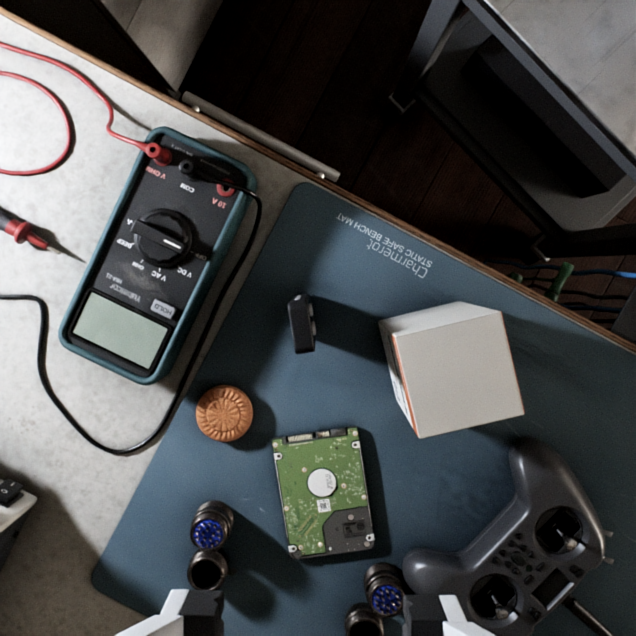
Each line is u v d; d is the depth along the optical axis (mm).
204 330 543
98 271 507
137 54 986
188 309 505
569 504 508
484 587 527
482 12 680
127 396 550
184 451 550
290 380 545
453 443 545
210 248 505
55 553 560
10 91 537
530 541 511
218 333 544
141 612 560
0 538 500
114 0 796
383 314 540
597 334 539
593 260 1267
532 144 1028
